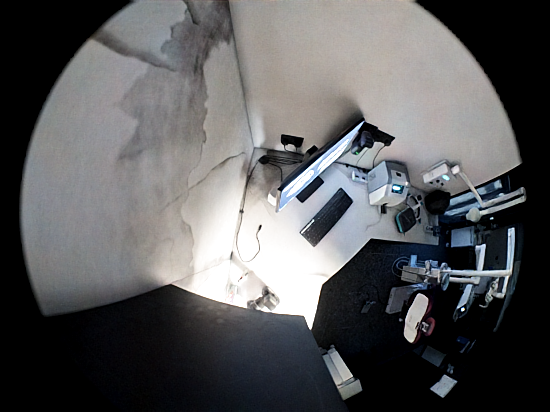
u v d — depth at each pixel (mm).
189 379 64
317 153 505
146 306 160
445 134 345
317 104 573
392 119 488
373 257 1797
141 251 204
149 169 205
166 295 231
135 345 69
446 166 501
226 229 744
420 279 1277
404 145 614
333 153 641
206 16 101
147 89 126
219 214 619
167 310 181
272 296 743
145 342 85
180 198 327
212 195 519
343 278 1750
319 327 1608
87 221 86
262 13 160
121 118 106
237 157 721
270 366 118
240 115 609
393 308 1533
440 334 1079
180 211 335
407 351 1259
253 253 902
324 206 939
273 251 905
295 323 246
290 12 150
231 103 475
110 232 131
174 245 320
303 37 251
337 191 960
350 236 921
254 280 869
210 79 286
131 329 90
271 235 925
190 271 407
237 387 74
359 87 404
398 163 799
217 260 656
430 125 374
